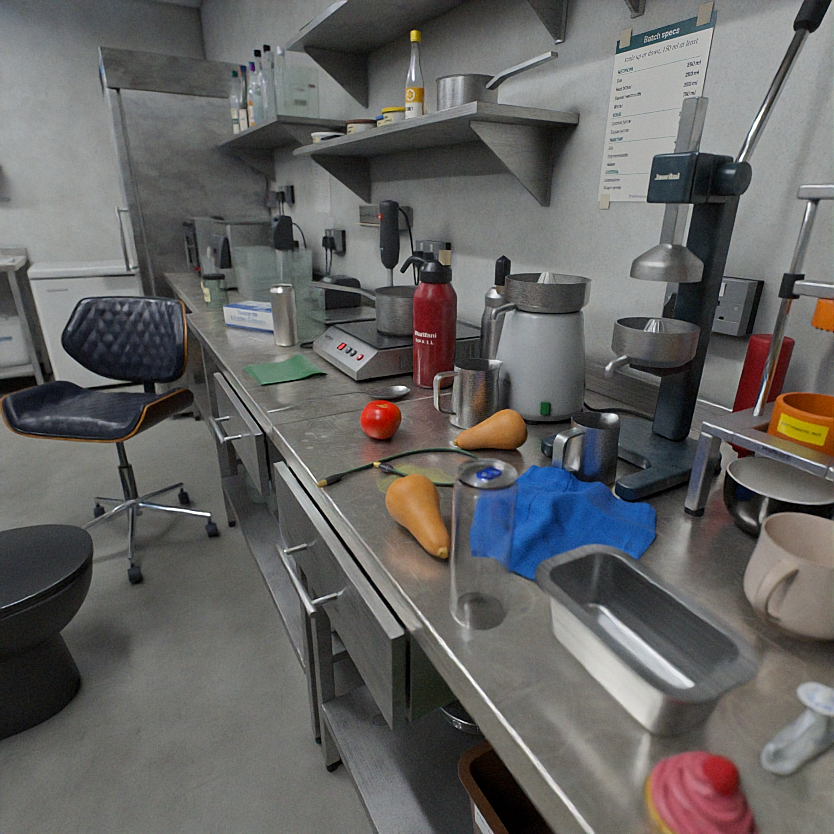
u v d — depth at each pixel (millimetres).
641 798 369
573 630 468
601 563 527
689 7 879
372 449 888
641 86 975
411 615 548
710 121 882
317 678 1187
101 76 2887
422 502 635
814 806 365
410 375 1273
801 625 490
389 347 1223
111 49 2626
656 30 932
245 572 1983
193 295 2321
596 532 662
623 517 698
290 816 1197
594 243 1135
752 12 800
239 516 1898
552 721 424
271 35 2673
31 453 2892
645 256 731
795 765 387
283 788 1254
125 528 2241
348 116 2069
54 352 3629
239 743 1357
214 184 3038
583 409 1073
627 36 982
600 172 1090
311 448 889
